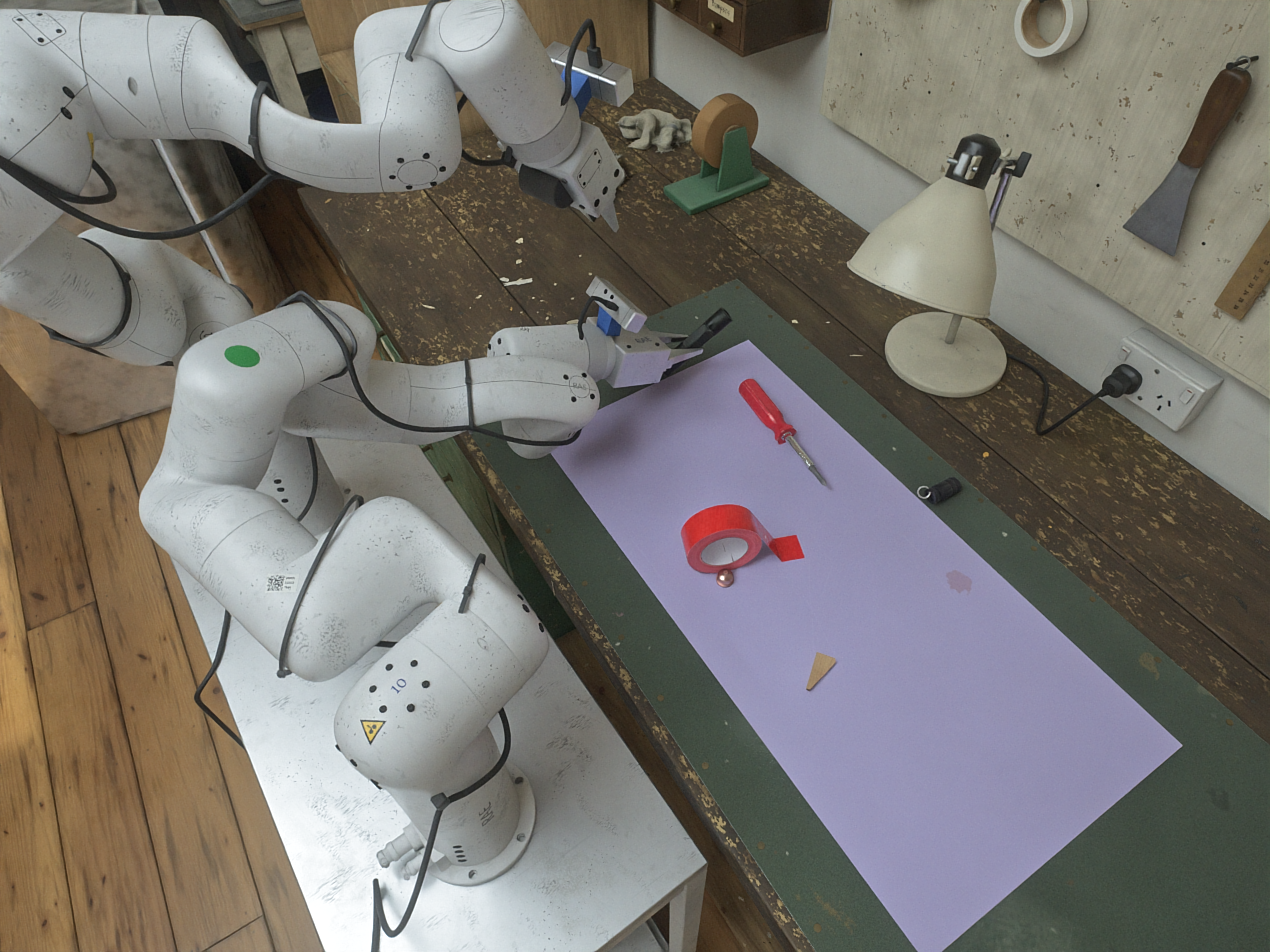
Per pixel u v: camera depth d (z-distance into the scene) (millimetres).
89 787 1725
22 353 2098
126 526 2151
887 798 810
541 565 1007
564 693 933
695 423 1131
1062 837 785
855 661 903
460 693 618
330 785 872
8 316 2022
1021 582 964
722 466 1081
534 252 1393
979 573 971
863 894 757
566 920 788
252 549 634
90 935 1550
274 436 713
